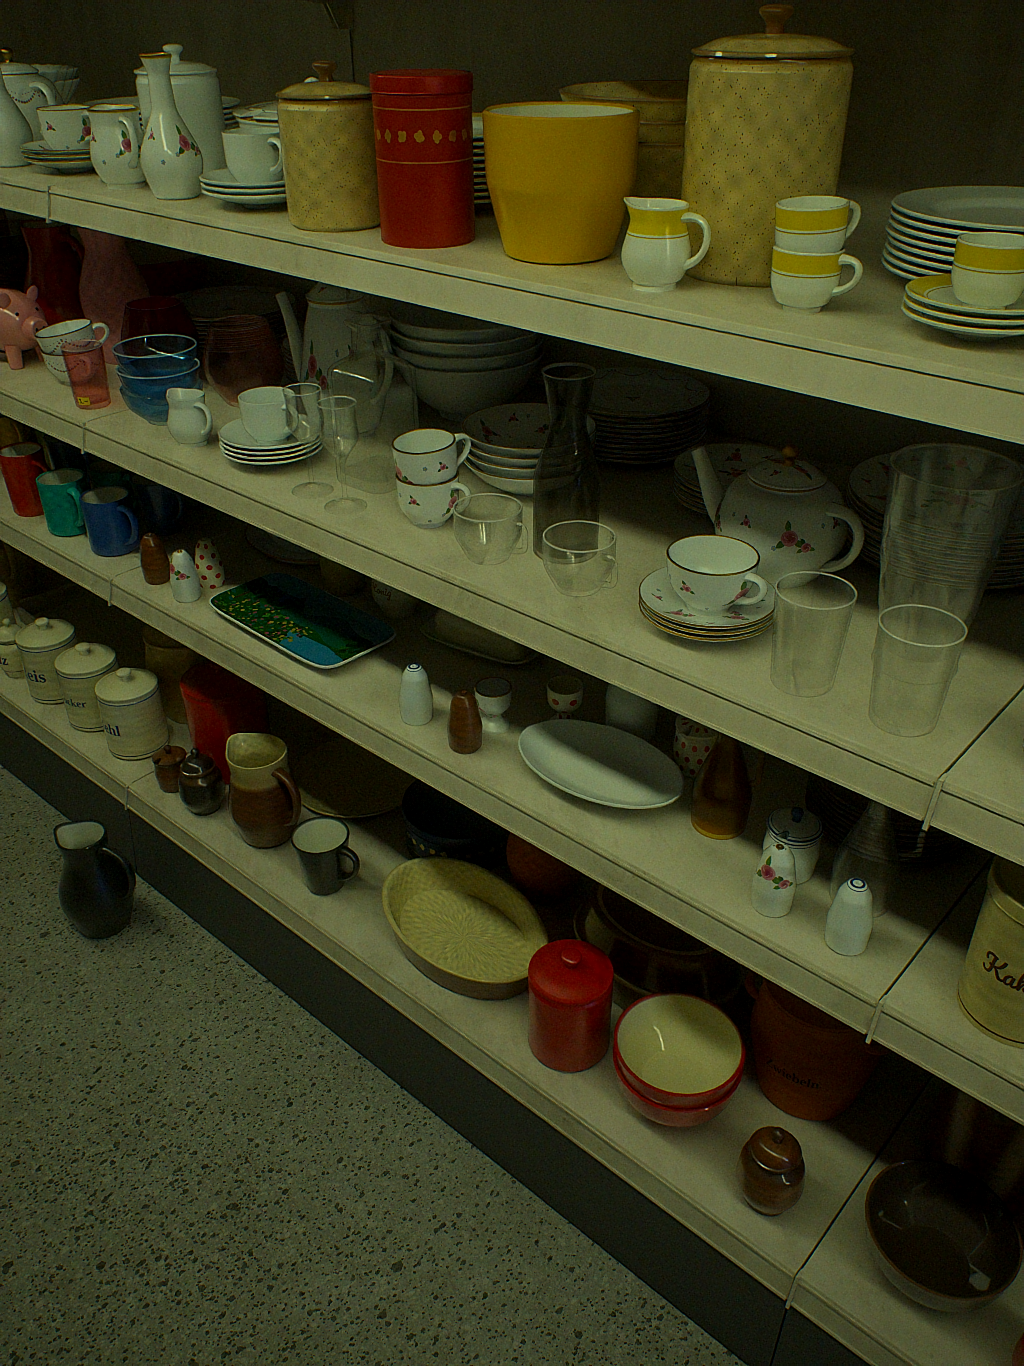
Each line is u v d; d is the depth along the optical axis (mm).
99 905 1871
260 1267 1437
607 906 1519
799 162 945
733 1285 1298
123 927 1941
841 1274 1223
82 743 2078
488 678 1422
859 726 983
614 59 1489
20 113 1636
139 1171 1553
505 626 1200
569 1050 1423
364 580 1752
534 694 1498
